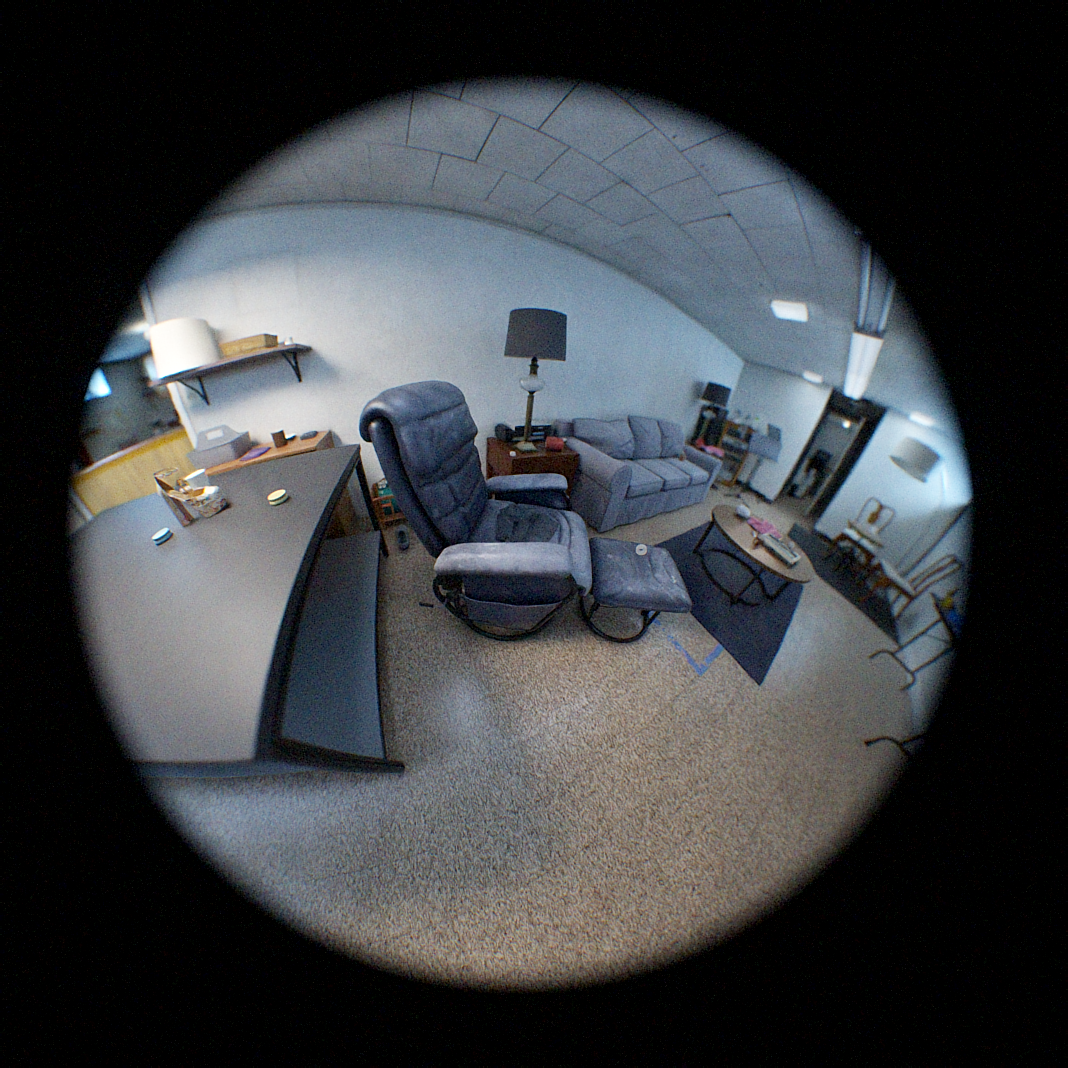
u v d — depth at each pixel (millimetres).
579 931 260
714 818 485
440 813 543
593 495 1873
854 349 785
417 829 488
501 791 627
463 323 1319
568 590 849
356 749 522
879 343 548
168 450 864
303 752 260
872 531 1323
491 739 776
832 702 725
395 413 575
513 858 449
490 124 290
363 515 1815
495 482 1229
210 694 186
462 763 692
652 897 316
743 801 505
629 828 514
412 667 972
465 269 1092
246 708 196
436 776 642
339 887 279
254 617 305
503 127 303
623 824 528
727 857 360
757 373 2673
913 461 821
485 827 524
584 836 506
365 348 1156
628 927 252
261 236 481
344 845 387
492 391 1717
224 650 243
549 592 871
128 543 329
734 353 2564
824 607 1335
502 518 1054
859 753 459
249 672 234
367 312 1030
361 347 1140
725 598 1422
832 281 473
